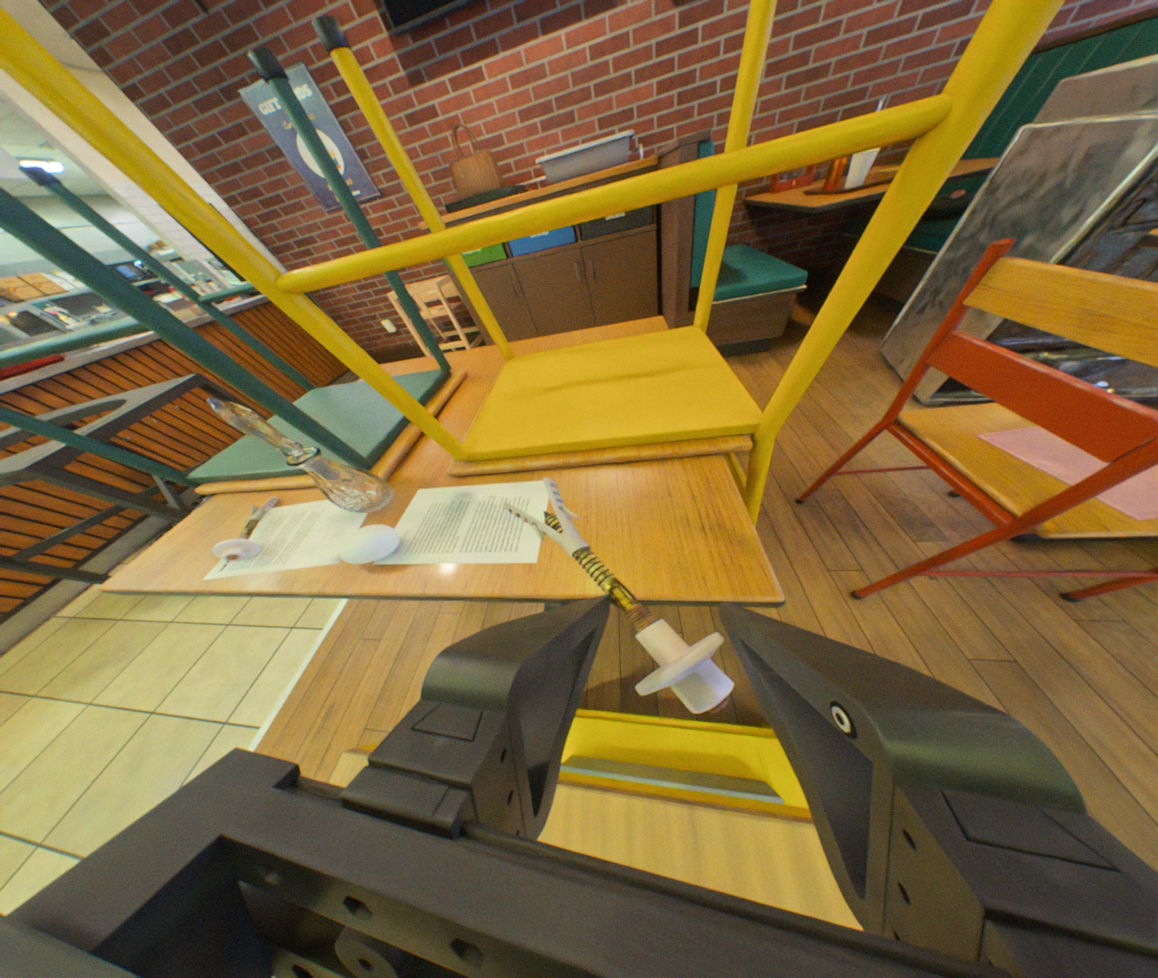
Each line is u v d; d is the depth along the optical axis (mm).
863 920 51
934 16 1420
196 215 176
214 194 3758
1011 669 649
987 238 1005
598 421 377
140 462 457
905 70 1548
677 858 178
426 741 53
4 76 2507
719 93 1642
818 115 1685
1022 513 480
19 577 1310
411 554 321
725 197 390
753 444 344
